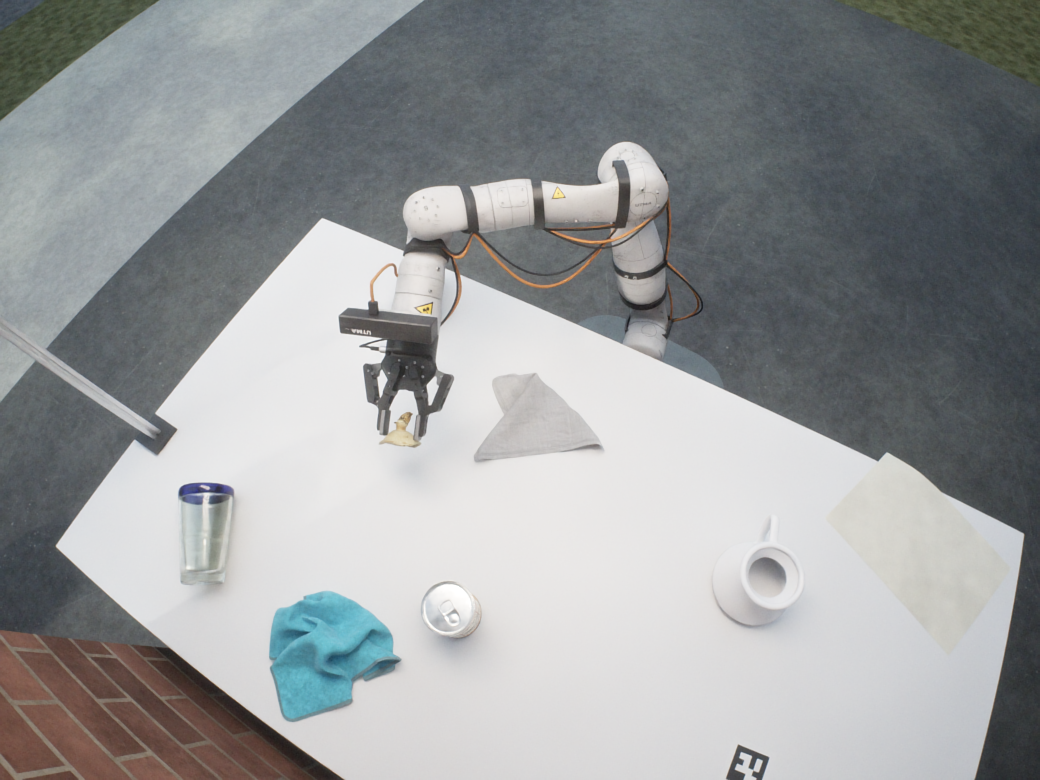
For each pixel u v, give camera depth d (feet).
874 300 6.310
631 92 8.093
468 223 2.523
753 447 3.015
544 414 3.101
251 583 2.758
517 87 8.197
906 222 6.874
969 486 5.259
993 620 2.533
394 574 2.770
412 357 2.611
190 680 2.827
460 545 2.828
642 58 8.511
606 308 6.324
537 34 8.881
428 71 8.467
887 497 2.857
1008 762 4.078
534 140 7.624
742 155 7.435
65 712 1.742
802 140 7.589
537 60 8.520
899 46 8.877
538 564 2.776
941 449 5.453
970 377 5.821
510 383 3.160
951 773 2.229
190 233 7.080
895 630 2.553
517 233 6.853
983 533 2.740
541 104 7.990
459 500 2.933
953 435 5.517
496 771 2.363
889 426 5.590
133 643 4.811
